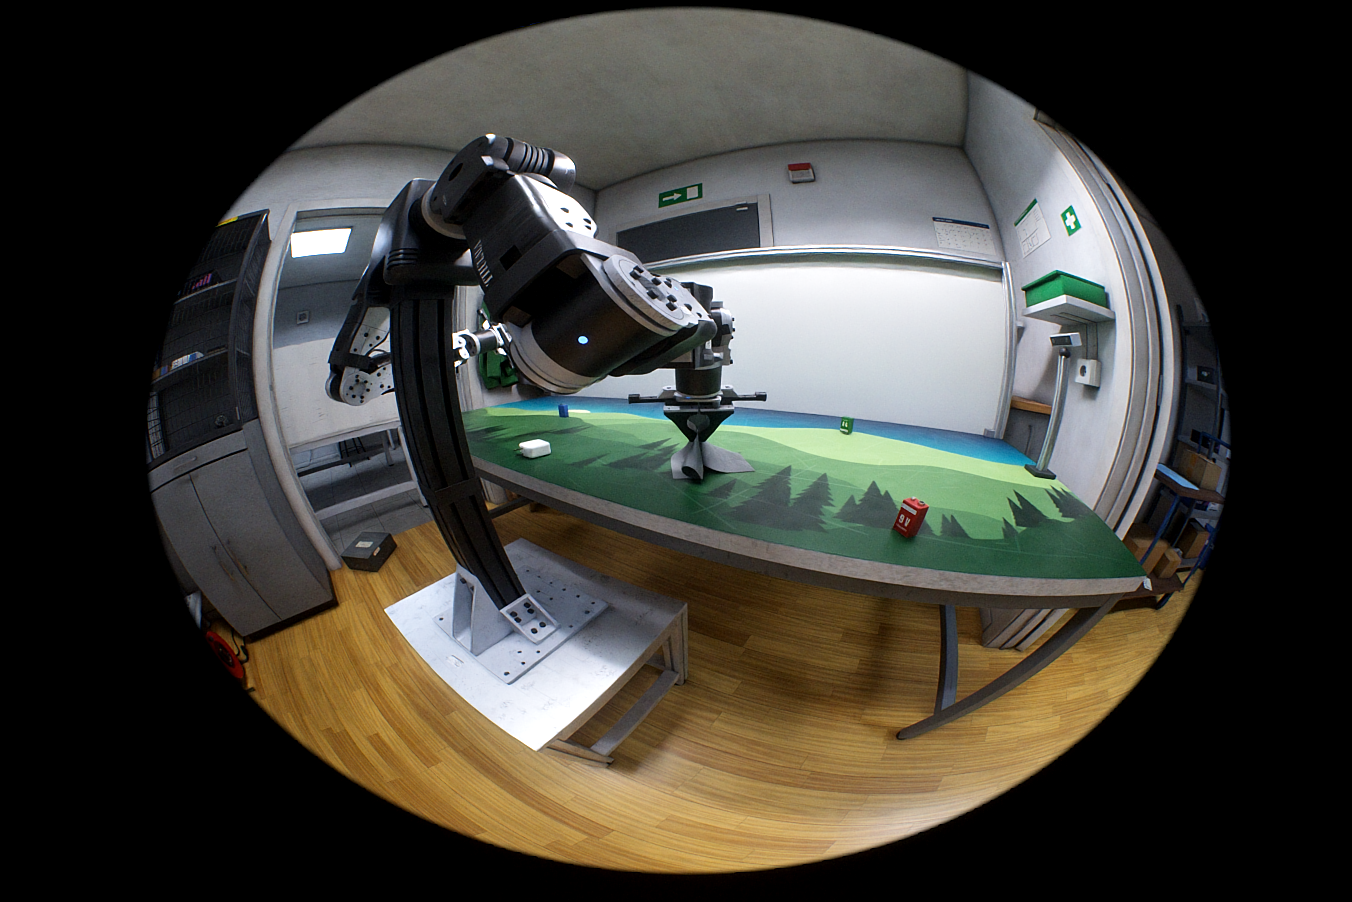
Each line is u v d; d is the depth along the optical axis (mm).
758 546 302
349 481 1798
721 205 1316
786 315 898
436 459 300
